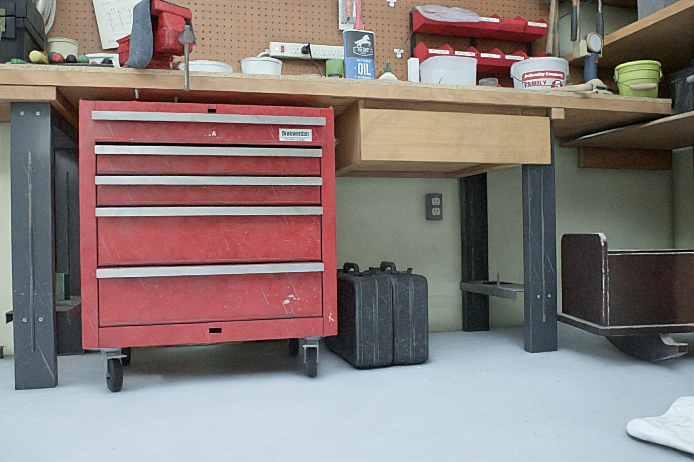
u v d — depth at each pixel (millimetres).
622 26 2648
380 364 1746
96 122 1442
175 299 1536
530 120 1901
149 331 1515
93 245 1481
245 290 1583
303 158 1626
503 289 2030
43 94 1519
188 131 1499
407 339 1765
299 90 1692
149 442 1132
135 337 1506
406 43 2347
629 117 2093
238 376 1674
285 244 1612
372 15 2311
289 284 1614
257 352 2022
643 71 2019
